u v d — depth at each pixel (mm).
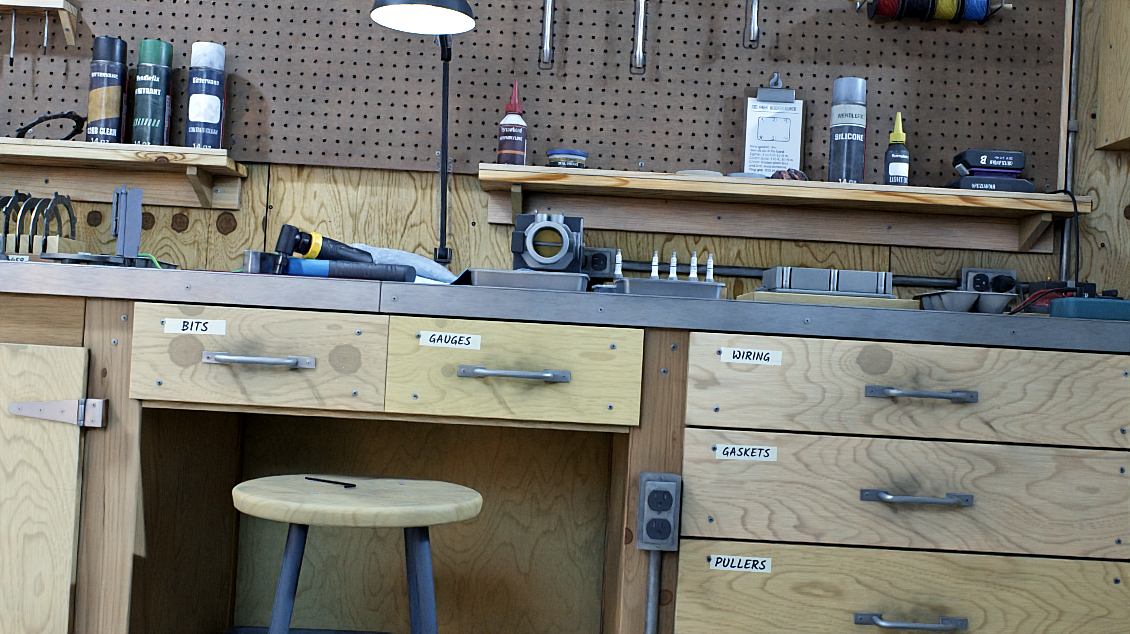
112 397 1657
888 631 1636
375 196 2285
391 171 2286
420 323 1640
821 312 1644
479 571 2211
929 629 1596
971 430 1641
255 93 2262
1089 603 1638
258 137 2286
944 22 2271
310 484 1573
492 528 2213
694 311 1643
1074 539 1639
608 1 2268
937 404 1641
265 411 1658
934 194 2140
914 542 1638
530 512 2214
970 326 1645
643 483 1617
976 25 2271
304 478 1627
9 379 1636
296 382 1638
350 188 2285
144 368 1637
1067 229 2265
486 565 2211
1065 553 1639
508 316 1642
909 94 2268
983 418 1641
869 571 1637
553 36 2292
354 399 1638
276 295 1641
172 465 1816
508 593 2211
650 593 1636
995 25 2271
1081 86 2295
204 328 1638
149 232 2282
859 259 2287
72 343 1658
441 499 1486
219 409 1658
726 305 1644
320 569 2210
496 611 2210
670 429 1660
